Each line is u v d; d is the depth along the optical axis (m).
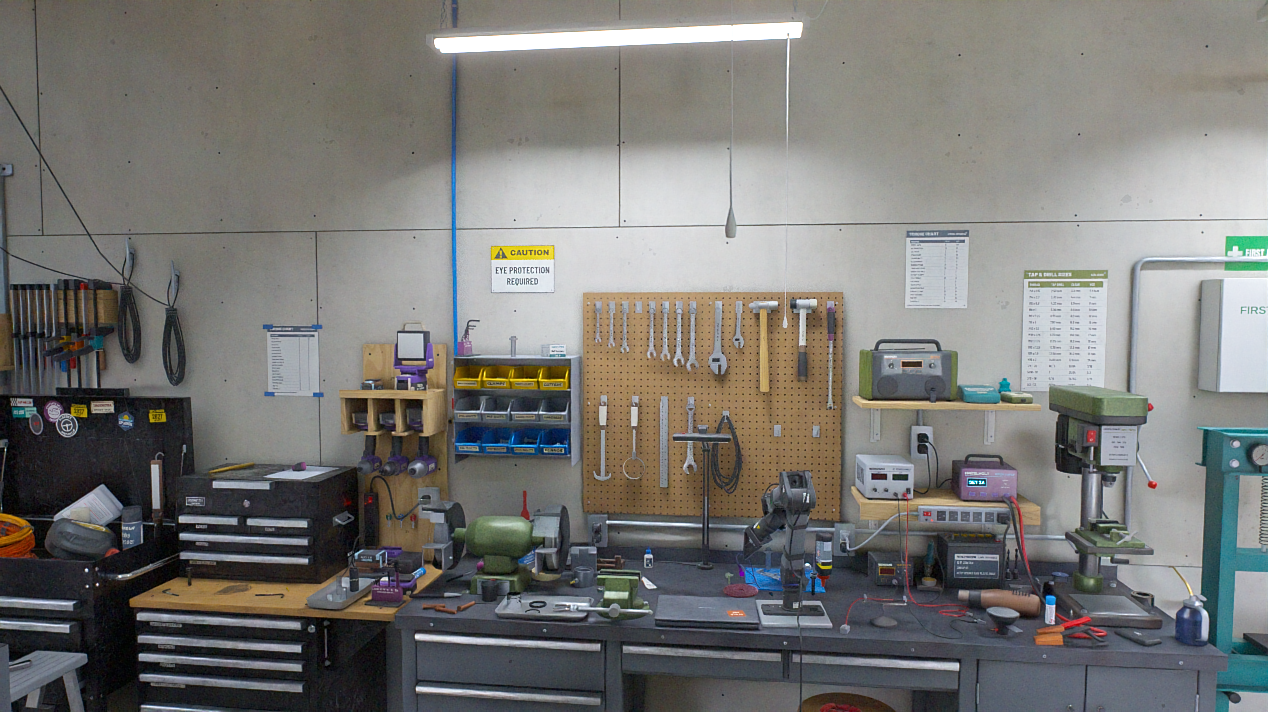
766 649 2.456
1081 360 2.924
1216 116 2.824
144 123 3.352
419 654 2.610
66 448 3.322
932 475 3.017
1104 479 2.562
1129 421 2.475
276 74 3.266
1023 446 2.969
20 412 3.342
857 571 3.021
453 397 3.183
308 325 3.306
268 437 3.355
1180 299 2.872
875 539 3.057
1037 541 2.980
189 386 3.390
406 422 3.115
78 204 3.411
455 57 3.150
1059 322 2.927
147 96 3.344
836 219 3.011
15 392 3.499
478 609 2.624
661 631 2.466
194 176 3.336
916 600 2.711
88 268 3.421
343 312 3.283
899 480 2.804
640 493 3.139
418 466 3.072
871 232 2.998
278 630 2.768
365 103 3.224
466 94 3.168
